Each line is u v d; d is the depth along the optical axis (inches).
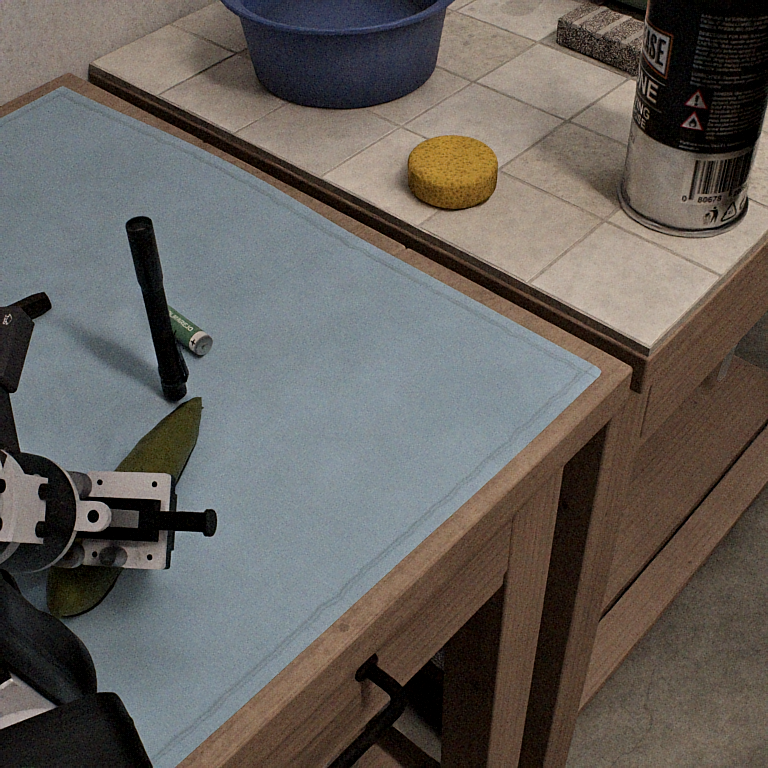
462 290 30.50
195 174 34.68
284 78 36.85
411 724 57.78
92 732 12.89
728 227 32.11
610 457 34.32
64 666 15.18
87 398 27.68
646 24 29.29
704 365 37.75
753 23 27.30
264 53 36.61
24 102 38.26
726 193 31.22
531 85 38.36
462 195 32.63
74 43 39.55
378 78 36.45
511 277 31.00
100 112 37.54
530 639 37.16
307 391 27.78
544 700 45.44
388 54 35.83
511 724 40.77
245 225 32.68
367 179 34.36
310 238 32.21
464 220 32.78
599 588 41.04
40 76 39.10
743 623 61.75
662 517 57.40
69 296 30.52
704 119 29.34
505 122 36.63
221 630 22.84
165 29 41.91
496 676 36.44
